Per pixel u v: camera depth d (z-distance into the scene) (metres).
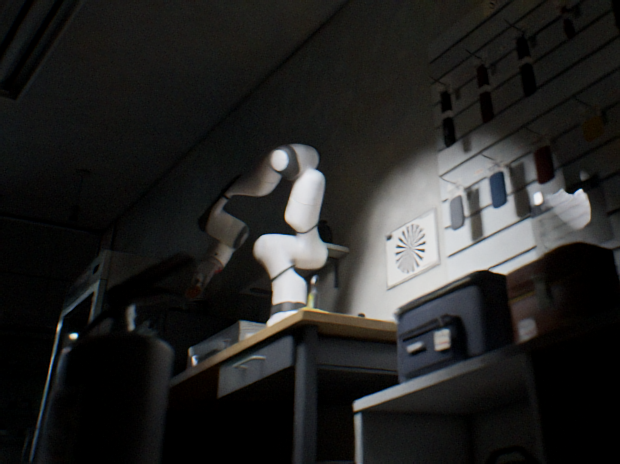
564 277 1.582
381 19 3.200
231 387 2.079
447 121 2.413
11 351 4.697
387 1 3.211
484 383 1.683
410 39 2.958
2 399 4.542
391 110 2.895
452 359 1.708
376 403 1.762
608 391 1.570
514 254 2.088
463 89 2.530
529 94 2.156
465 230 2.284
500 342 1.717
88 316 3.648
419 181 2.597
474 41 2.571
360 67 3.207
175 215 4.396
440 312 1.840
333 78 3.373
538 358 1.464
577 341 1.423
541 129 2.075
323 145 3.237
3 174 4.582
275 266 2.374
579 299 1.533
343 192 2.975
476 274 1.785
